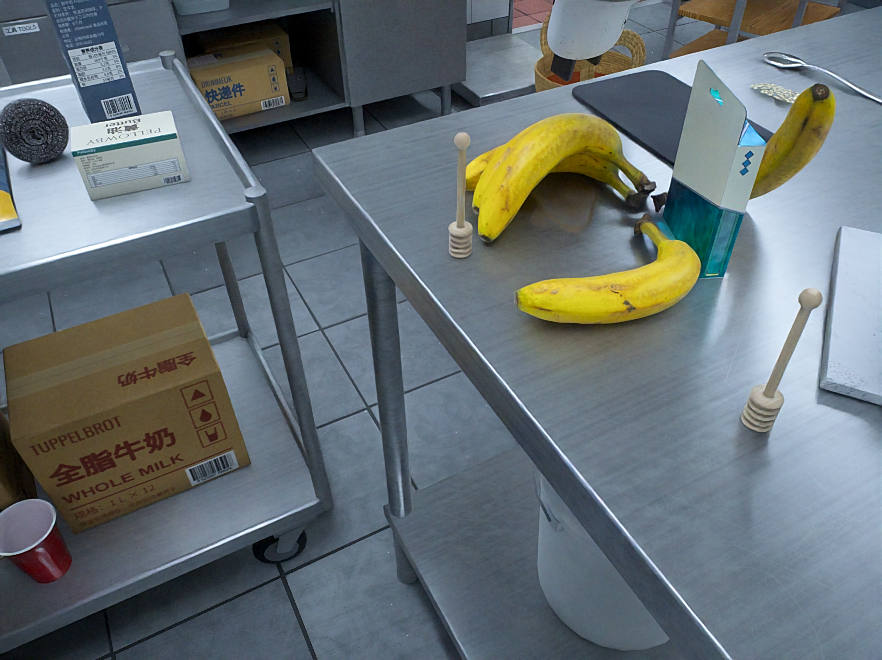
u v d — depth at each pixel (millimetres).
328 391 1658
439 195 676
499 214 599
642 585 405
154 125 829
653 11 3542
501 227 603
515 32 3349
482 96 2652
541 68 2296
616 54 2304
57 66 1935
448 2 2365
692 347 517
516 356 513
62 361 1108
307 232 2144
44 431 1007
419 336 1795
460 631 1010
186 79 1049
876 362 487
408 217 649
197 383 1086
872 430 458
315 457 1110
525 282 576
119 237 747
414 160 727
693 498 421
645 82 851
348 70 2342
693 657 380
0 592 1085
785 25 2665
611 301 511
